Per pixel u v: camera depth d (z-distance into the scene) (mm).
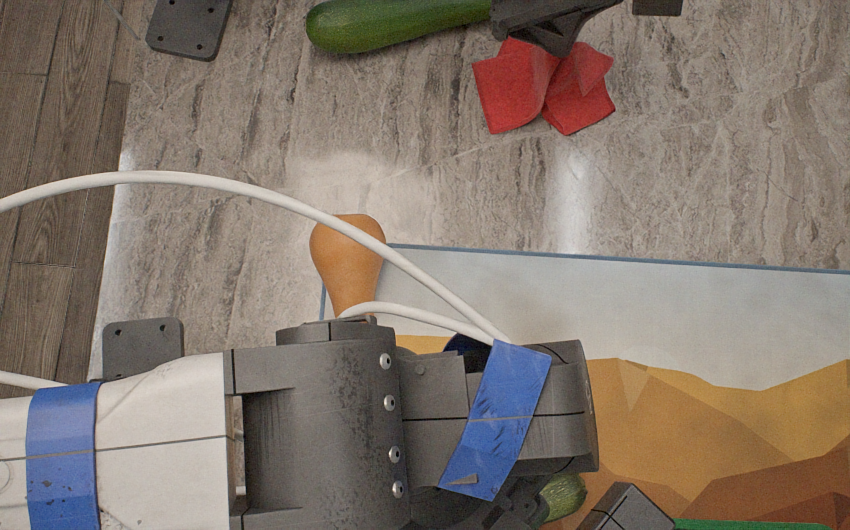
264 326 657
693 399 640
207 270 668
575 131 686
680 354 647
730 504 622
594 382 643
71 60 1548
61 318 1440
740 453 630
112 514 226
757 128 690
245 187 270
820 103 694
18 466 223
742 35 708
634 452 631
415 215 676
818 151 685
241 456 636
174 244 673
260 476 247
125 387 238
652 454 631
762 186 679
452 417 289
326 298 660
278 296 663
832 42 706
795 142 687
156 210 680
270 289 664
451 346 344
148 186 684
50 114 1525
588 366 646
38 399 232
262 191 271
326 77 704
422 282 275
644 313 655
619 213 675
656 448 632
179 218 678
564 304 657
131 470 230
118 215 679
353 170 686
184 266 669
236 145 691
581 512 622
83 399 232
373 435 250
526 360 276
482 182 682
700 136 689
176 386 238
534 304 657
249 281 666
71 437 226
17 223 1480
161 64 708
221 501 233
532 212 676
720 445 632
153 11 719
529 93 689
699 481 626
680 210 675
